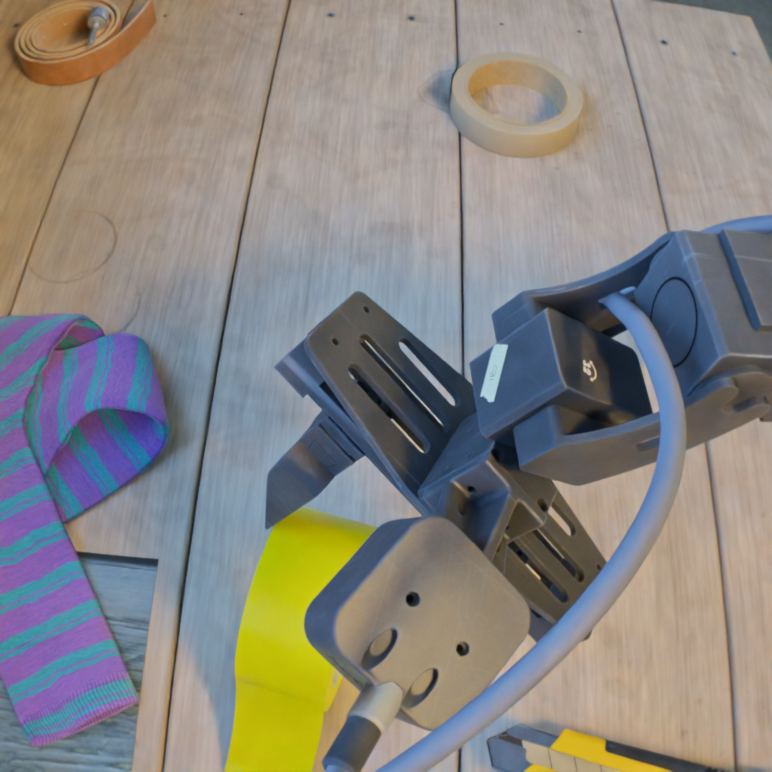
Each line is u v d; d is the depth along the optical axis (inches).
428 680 8.57
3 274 21.68
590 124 25.04
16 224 22.60
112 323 20.88
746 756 15.70
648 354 8.69
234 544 18.04
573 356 9.78
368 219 22.76
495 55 25.17
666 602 17.49
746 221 10.44
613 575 6.93
